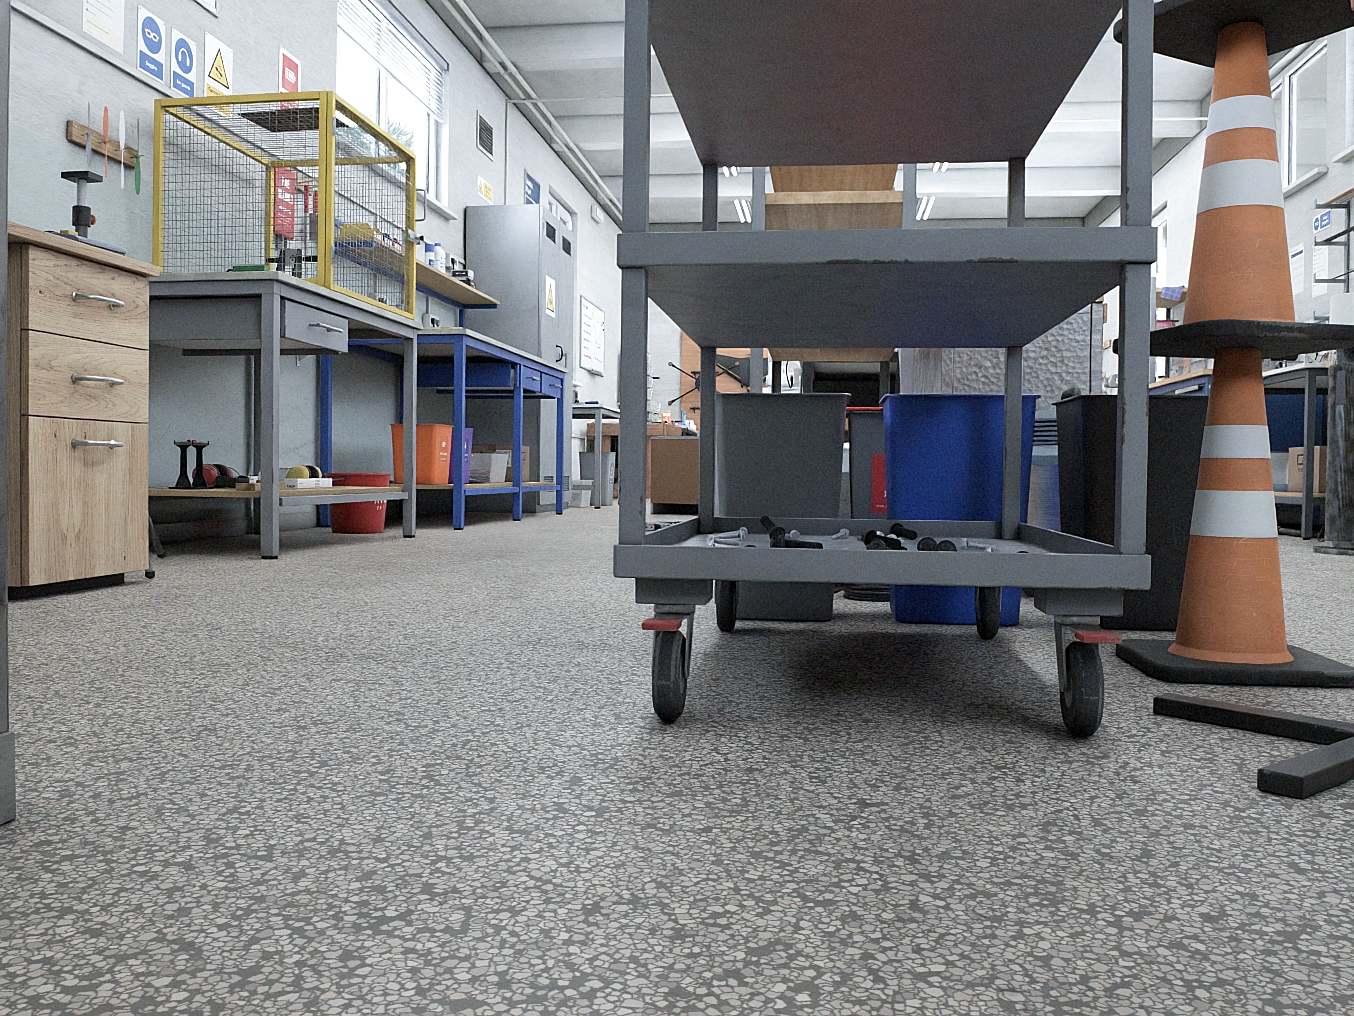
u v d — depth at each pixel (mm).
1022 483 2026
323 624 1968
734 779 1008
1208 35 1616
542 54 7378
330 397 5150
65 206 3407
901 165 10647
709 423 1982
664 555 1212
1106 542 2004
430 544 4085
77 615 2032
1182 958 635
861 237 1175
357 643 1761
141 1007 562
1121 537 1154
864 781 1006
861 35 1378
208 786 959
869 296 1395
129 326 2533
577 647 1752
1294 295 6856
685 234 1200
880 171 3761
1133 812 916
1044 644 1834
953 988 598
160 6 3866
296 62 4874
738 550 1201
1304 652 1626
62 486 2315
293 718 1227
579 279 10543
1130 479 1151
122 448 2516
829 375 6410
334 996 580
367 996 581
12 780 851
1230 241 1543
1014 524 1915
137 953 625
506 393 6502
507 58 7291
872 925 683
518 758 1072
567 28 7350
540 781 994
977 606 1881
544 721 1233
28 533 2218
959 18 1320
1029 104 1624
